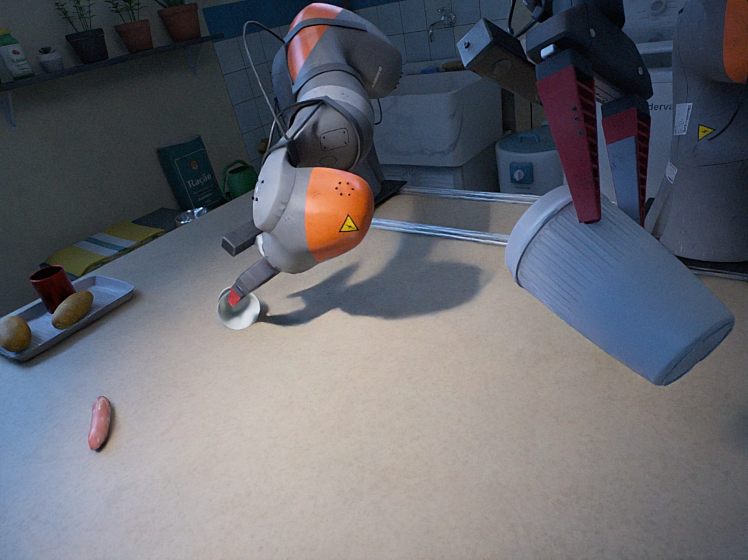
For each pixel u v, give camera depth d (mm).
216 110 2519
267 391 845
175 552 616
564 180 1817
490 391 748
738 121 814
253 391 852
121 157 2208
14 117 1883
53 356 1078
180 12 2118
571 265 341
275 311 1065
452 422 711
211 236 1513
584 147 333
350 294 1067
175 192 2370
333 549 581
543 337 831
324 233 694
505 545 547
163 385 915
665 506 551
